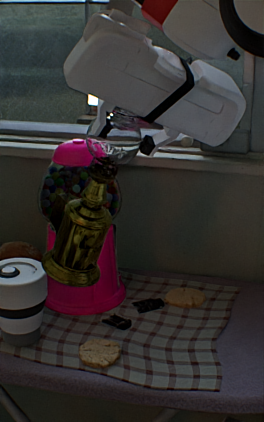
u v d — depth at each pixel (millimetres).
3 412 1515
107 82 651
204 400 861
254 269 1232
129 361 938
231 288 1157
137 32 636
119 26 627
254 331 1021
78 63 631
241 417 1362
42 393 1463
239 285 1170
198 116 698
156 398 873
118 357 937
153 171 1209
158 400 873
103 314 1066
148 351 963
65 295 1065
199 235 1233
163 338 998
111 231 1070
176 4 610
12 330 951
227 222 1211
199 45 614
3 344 973
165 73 645
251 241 1213
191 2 599
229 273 1247
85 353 936
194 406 865
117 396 885
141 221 1250
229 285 1170
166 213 1233
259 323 1044
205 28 604
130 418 1431
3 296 917
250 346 979
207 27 604
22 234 1322
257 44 499
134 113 683
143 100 672
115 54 635
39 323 972
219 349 972
